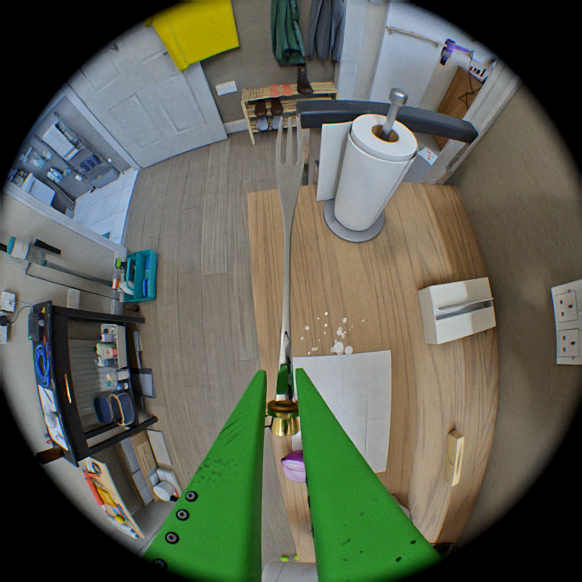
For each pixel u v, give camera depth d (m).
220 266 1.348
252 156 1.514
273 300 0.431
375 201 0.322
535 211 0.227
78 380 0.740
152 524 0.614
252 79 1.088
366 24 0.599
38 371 0.454
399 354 0.399
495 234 0.367
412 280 0.426
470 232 0.441
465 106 0.937
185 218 1.434
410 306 0.416
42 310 0.515
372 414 0.377
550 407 0.173
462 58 0.626
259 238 0.457
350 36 0.685
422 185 0.470
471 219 0.445
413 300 0.418
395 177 0.260
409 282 0.425
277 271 0.442
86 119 0.819
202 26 0.485
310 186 0.477
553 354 0.199
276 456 0.369
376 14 0.494
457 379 0.378
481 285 0.365
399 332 0.407
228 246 1.371
